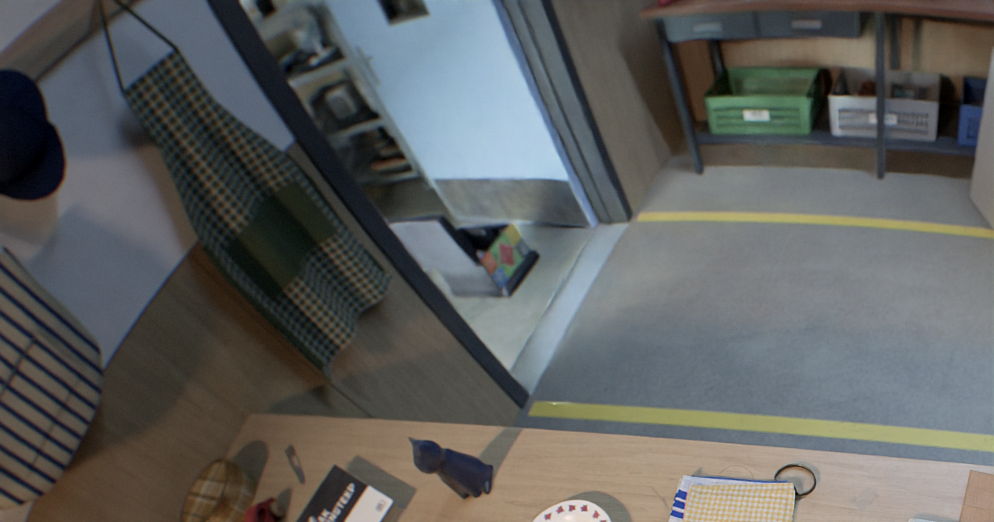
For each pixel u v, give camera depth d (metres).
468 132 1.879
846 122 2.423
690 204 2.460
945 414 1.933
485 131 1.871
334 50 1.831
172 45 0.351
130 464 0.516
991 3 1.858
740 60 2.549
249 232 0.675
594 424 1.835
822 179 2.591
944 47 2.470
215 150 0.546
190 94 0.437
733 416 1.879
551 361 1.962
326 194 0.889
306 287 0.854
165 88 0.379
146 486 0.556
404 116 1.795
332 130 2.123
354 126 2.108
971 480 0.804
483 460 0.776
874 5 1.793
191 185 0.520
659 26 1.863
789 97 2.301
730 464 0.799
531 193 2.191
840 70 2.613
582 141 1.965
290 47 1.851
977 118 2.366
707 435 1.838
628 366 1.964
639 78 2.184
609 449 0.799
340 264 0.947
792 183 2.565
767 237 2.348
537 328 2.038
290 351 0.890
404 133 1.889
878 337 2.086
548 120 1.836
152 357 0.540
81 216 0.313
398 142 2.496
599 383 1.921
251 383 0.795
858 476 0.802
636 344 2.017
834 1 1.782
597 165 2.082
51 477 0.319
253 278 0.731
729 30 1.897
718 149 2.719
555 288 2.158
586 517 0.727
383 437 0.784
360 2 1.241
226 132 0.550
